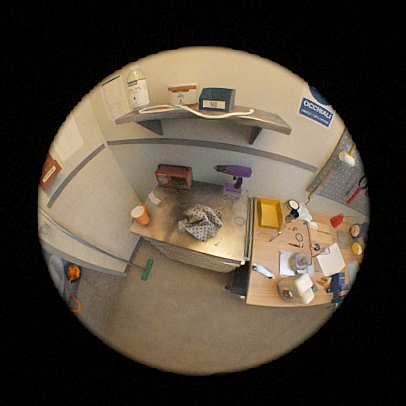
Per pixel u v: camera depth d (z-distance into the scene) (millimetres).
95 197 782
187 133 602
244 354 783
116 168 928
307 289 353
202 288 1267
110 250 1021
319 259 578
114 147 773
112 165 875
